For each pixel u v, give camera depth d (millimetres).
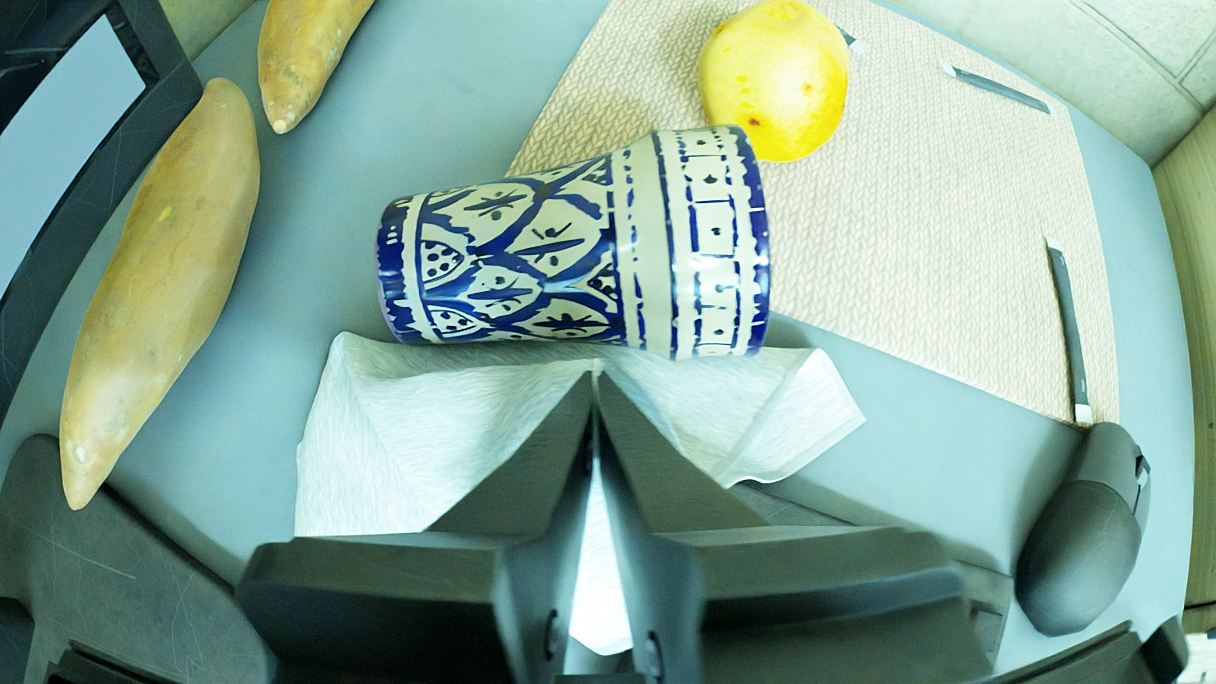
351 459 184
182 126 193
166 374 172
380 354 190
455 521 73
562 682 53
